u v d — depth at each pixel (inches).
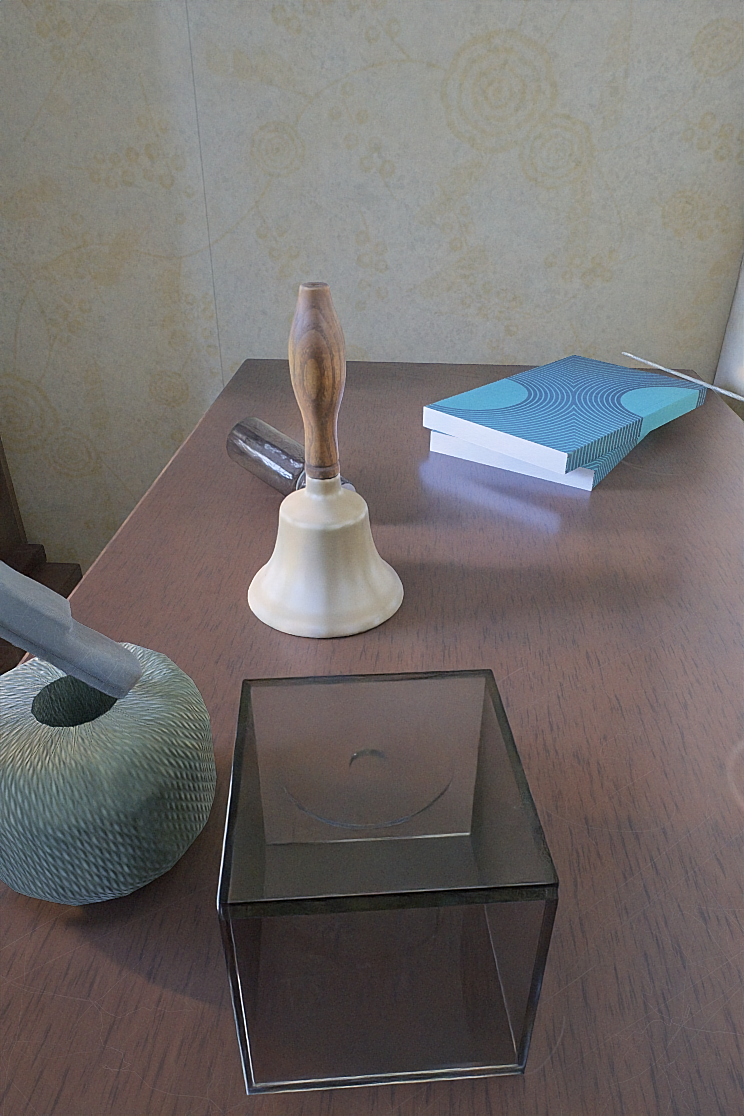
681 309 30.92
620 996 8.96
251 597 15.78
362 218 29.99
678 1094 8.08
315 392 13.55
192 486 20.80
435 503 20.00
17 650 31.37
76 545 38.51
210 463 22.14
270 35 27.16
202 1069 8.26
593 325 31.46
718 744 12.51
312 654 14.49
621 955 9.39
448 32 26.78
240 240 30.69
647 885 10.24
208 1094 8.05
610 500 20.22
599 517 19.38
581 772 11.97
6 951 9.39
